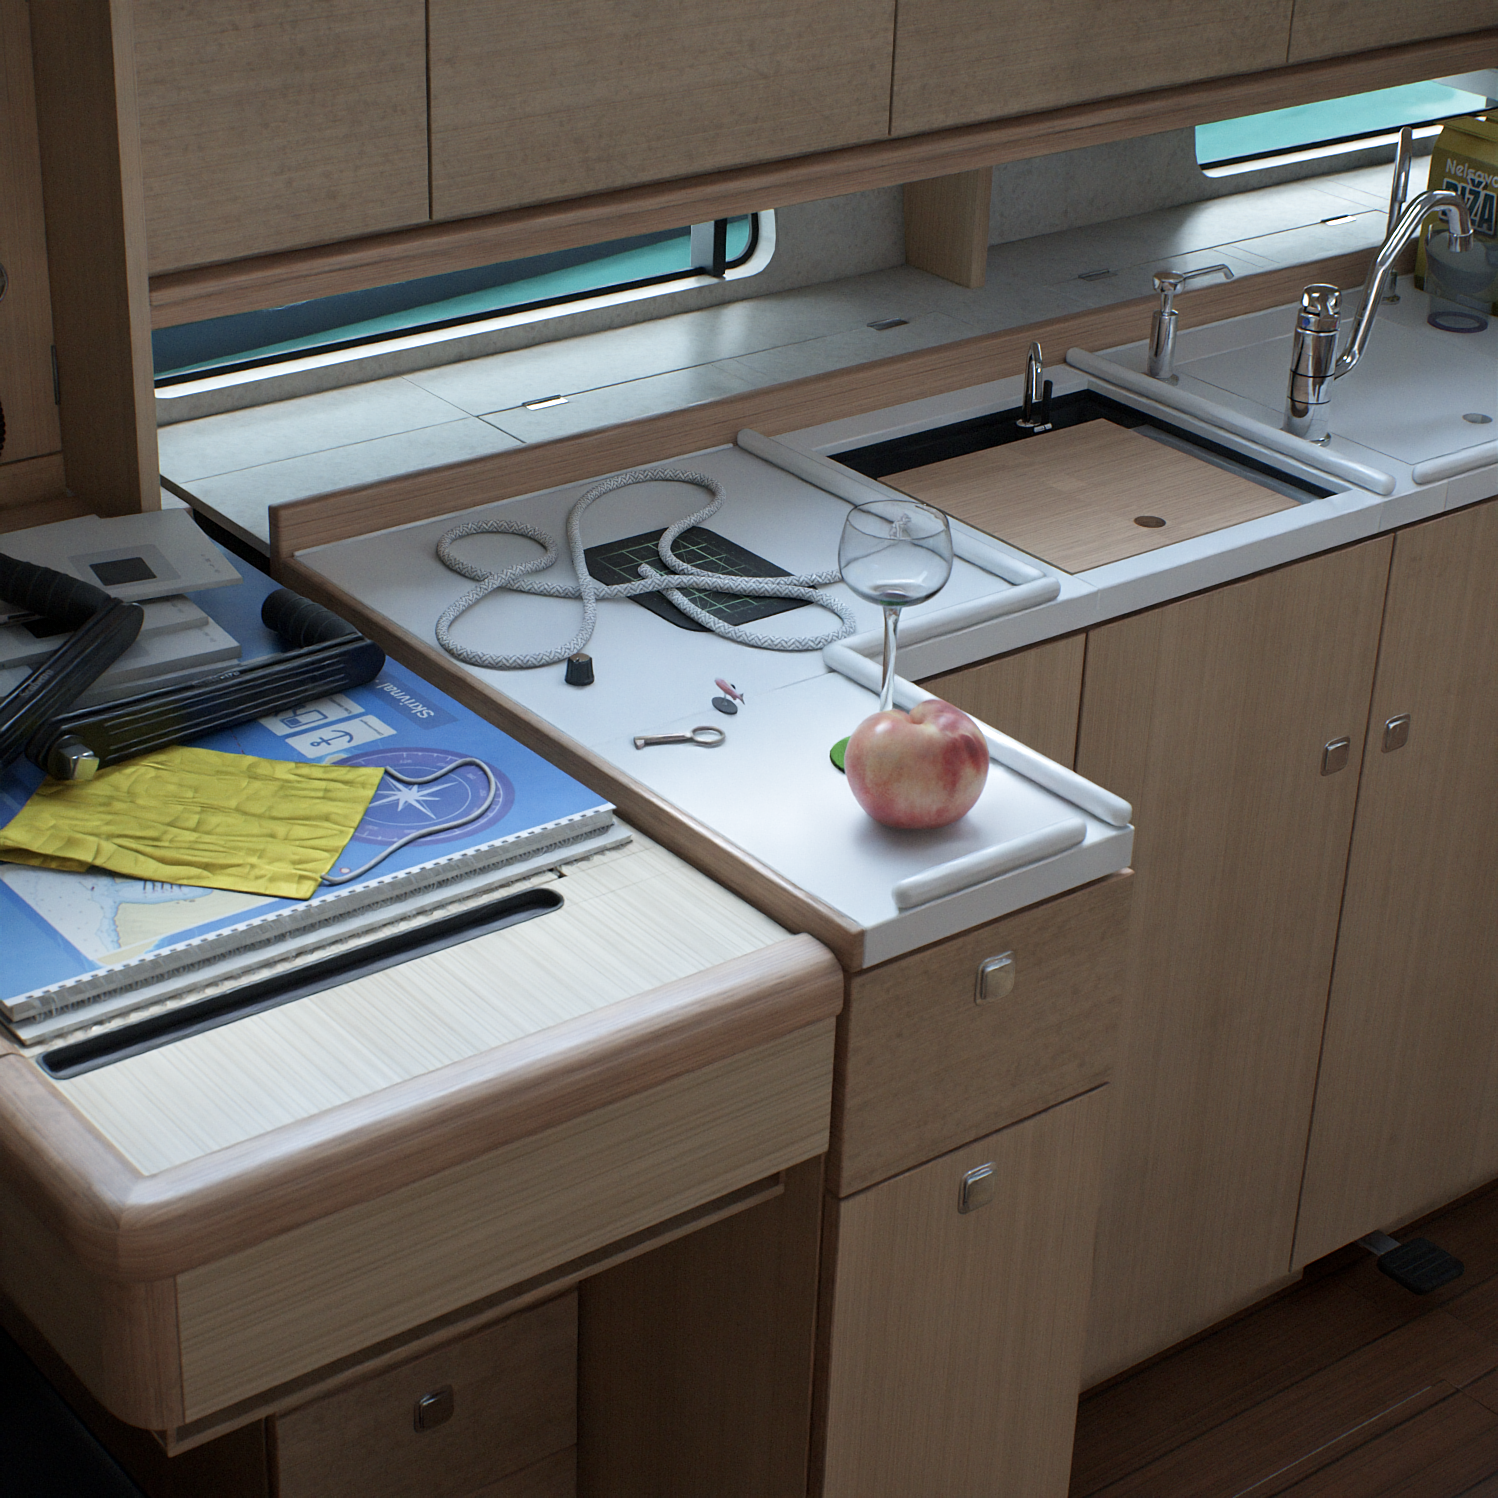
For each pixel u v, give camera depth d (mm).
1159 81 2893
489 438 2578
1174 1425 2843
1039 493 2521
